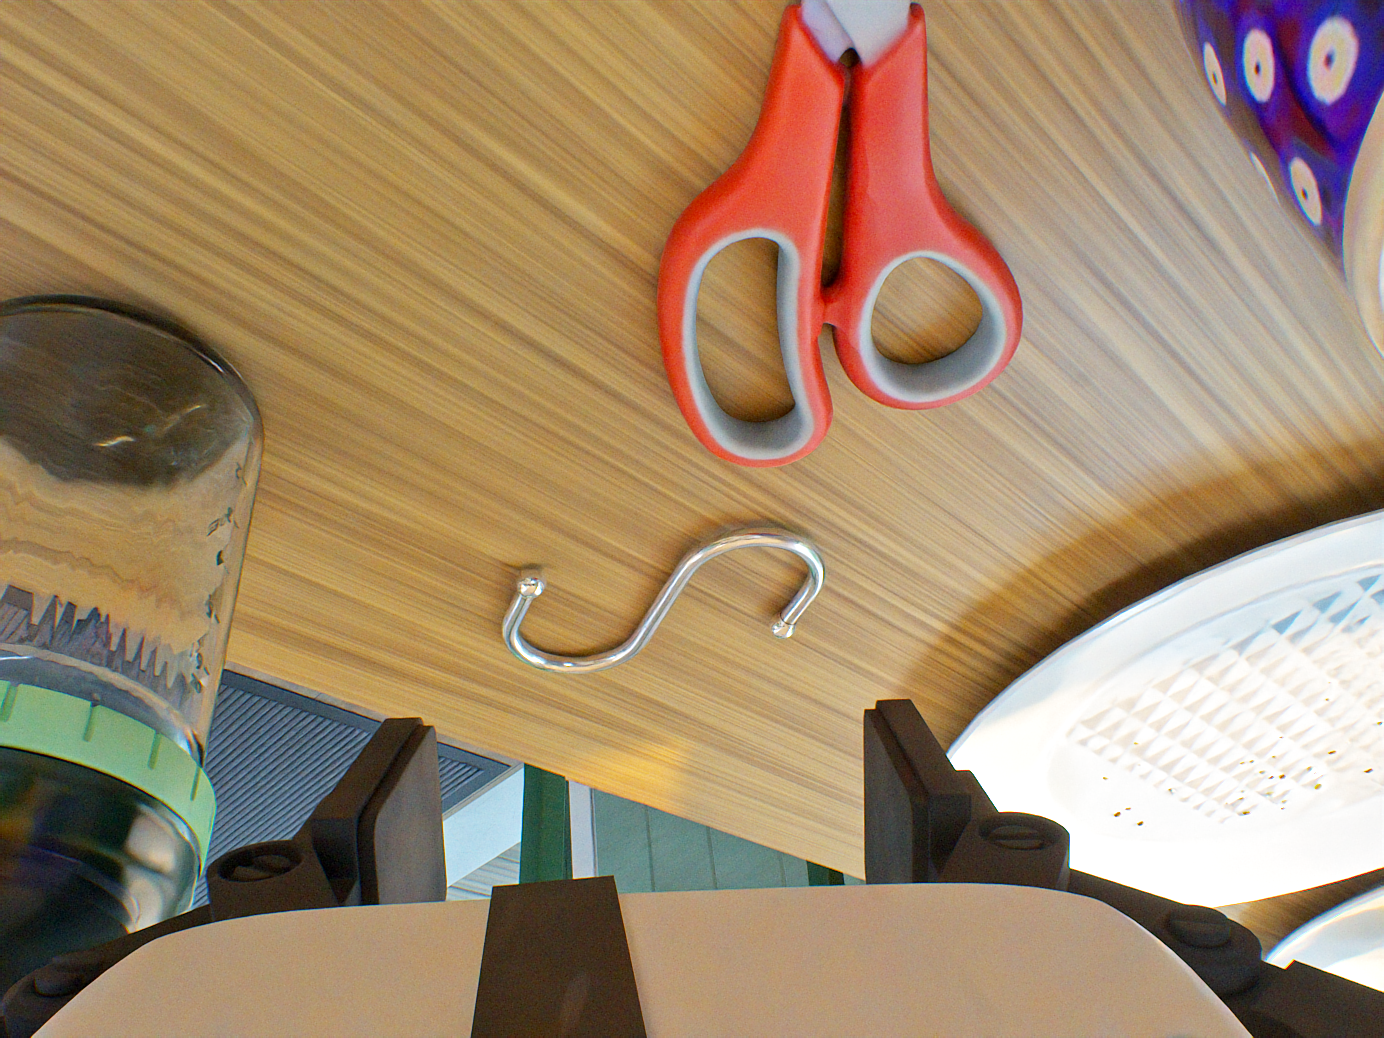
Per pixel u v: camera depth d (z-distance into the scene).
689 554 0.294
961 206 0.227
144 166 0.201
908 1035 0.081
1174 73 0.210
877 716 0.173
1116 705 0.374
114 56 0.186
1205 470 0.299
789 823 0.428
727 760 0.386
